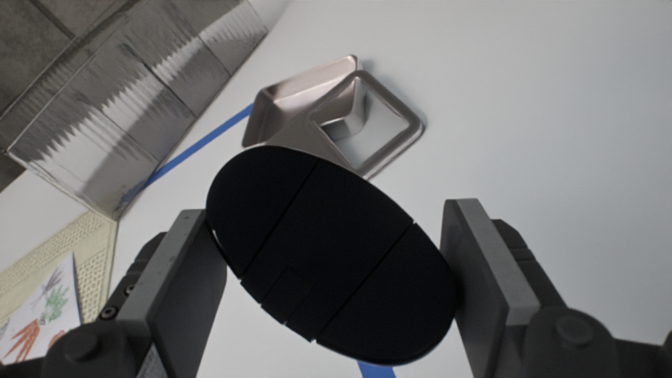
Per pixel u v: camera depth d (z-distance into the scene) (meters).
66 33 0.701
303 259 0.083
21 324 0.421
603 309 0.187
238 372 0.265
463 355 0.207
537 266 0.075
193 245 0.081
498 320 0.063
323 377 0.236
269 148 0.090
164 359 0.067
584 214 0.218
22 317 0.429
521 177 0.250
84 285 0.408
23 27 0.670
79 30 0.705
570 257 0.209
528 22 0.324
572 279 0.202
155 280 0.070
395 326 0.077
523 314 0.062
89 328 0.059
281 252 0.084
